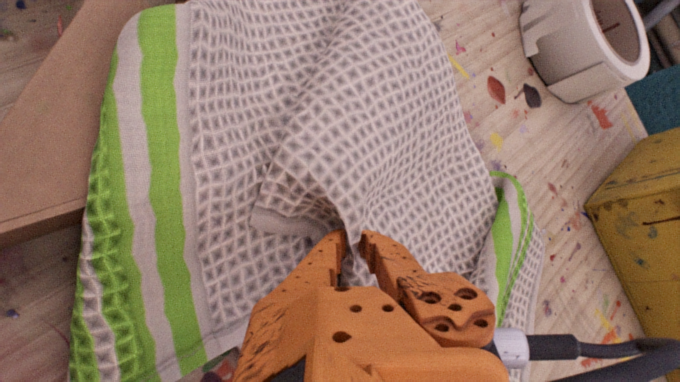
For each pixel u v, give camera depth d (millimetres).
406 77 222
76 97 152
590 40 331
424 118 234
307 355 90
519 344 124
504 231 256
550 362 298
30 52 180
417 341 107
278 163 183
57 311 165
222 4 179
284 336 120
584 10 329
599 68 339
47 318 163
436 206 250
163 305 161
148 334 156
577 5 332
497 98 335
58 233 171
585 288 337
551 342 126
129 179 141
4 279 159
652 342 112
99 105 155
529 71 366
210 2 170
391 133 213
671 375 362
